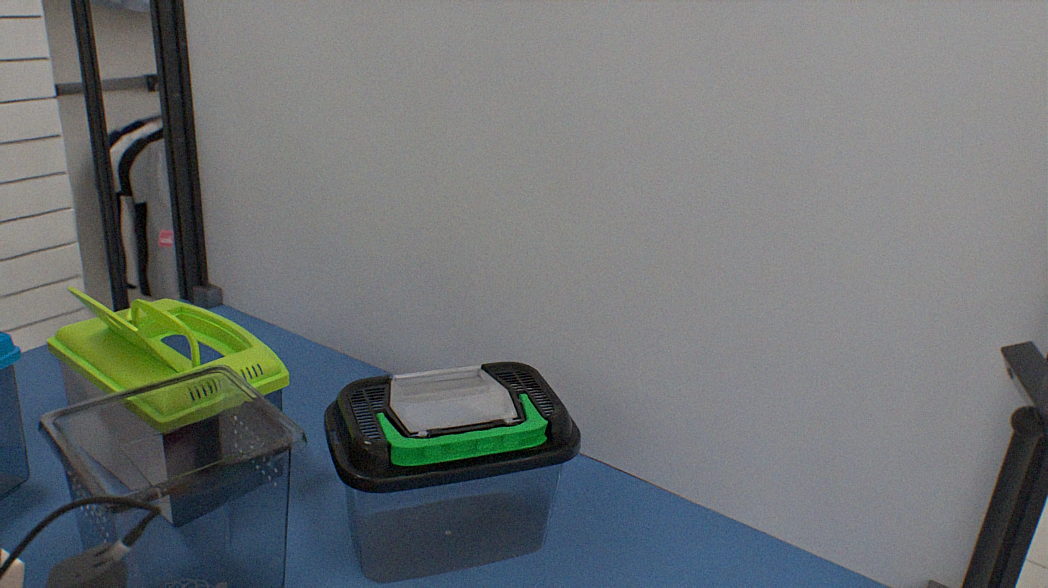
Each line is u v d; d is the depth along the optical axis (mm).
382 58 1309
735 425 1157
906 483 1051
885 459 1057
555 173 1197
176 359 1191
